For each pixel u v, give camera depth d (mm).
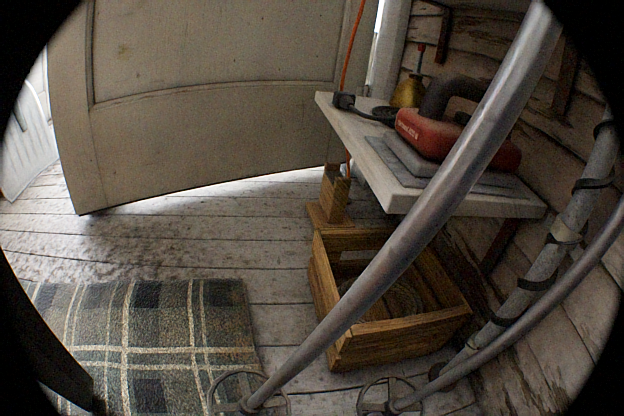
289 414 250
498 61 315
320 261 426
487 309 362
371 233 470
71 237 503
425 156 233
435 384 205
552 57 208
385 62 644
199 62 518
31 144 612
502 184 254
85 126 437
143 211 623
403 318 333
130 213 610
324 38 628
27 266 393
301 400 338
